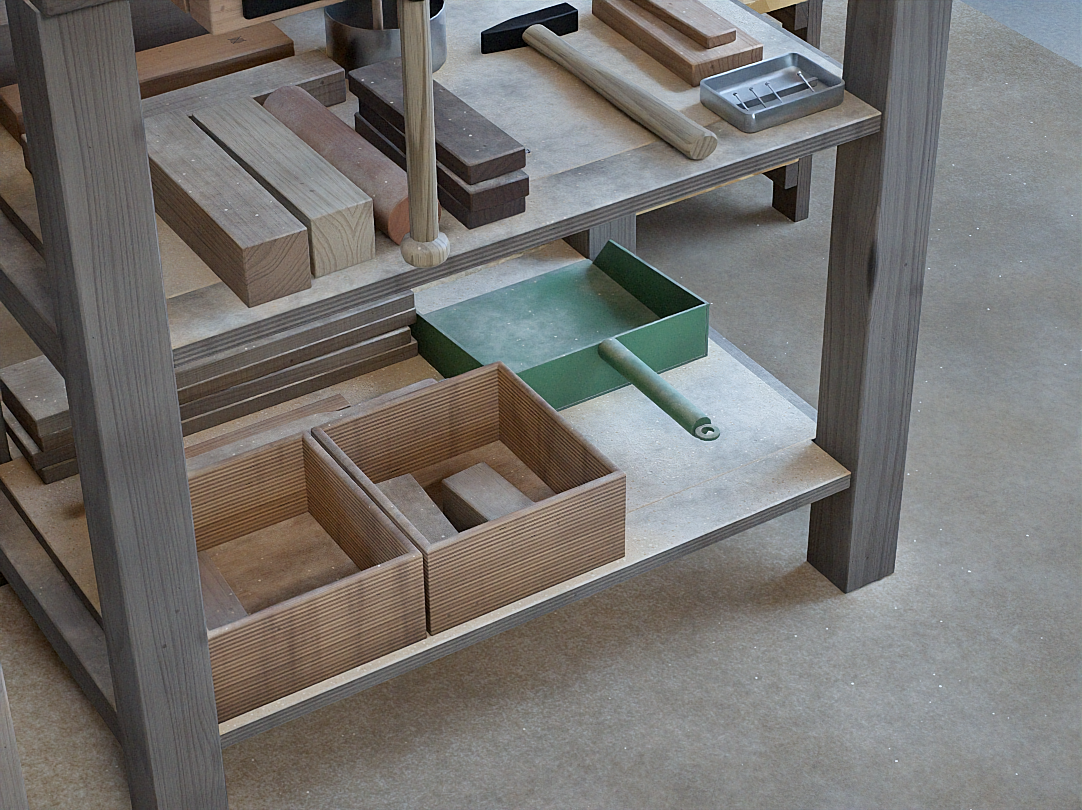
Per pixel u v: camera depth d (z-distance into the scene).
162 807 1.779
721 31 1.883
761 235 2.649
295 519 1.985
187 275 1.647
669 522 1.990
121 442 1.582
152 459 1.604
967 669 2.040
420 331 2.186
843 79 1.870
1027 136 2.835
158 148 1.698
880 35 1.809
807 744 1.965
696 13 1.910
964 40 3.051
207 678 1.737
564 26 1.950
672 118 1.789
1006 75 2.968
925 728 1.979
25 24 1.414
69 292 1.521
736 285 2.562
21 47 1.437
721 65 1.878
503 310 2.262
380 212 1.660
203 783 1.790
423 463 2.040
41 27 1.393
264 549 1.952
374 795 1.920
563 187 1.745
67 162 1.449
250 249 1.585
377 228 1.698
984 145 2.817
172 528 1.645
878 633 2.081
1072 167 2.771
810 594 2.126
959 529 2.203
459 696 2.018
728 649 2.065
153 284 1.531
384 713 2.001
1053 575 2.145
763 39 1.946
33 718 2.000
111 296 1.518
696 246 2.631
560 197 1.733
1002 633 2.079
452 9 1.999
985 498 2.242
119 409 1.567
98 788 1.930
